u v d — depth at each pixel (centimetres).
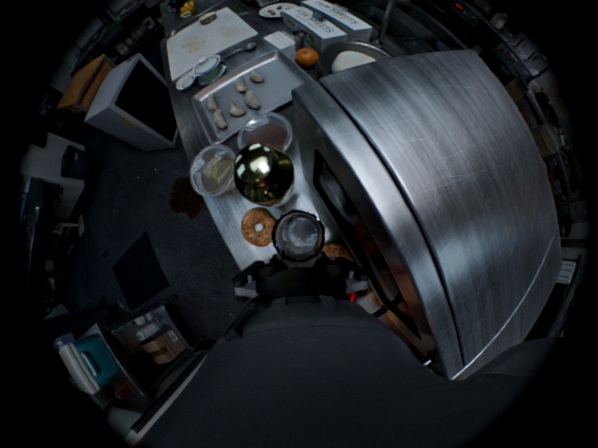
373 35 49.5
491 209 13.8
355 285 17.6
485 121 14.5
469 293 13.3
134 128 92.5
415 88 14.9
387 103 14.8
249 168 21.8
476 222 13.8
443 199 14.1
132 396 40.8
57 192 91.2
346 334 5.2
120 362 44.2
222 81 47.7
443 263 13.7
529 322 11.8
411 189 14.2
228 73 46.5
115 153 147.6
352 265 20.4
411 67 15.1
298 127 21.4
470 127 14.4
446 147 14.4
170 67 50.0
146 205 140.5
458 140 14.4
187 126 48.3
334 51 42.8
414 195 14.2
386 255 17.4
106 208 143.0
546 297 11.8
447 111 14.6
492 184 13.9
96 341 39.3
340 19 41.1
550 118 53.2
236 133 47.4
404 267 14.1
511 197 13.7
